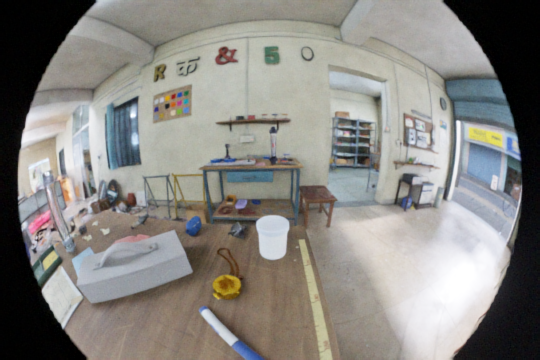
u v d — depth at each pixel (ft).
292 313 0.663
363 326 1.934
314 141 6.701
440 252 3.010
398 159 6.736
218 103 6.252
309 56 5.432
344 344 1.654
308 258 1.104
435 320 1.004
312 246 4.925
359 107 16.391
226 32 5.002
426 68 4.529
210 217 5.810
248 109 6.340
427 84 4.970
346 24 3.958
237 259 1.109
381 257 3.881
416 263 3.112
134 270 0.620
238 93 6.111
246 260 1.102
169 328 0.468
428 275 2.445
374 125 16.964
